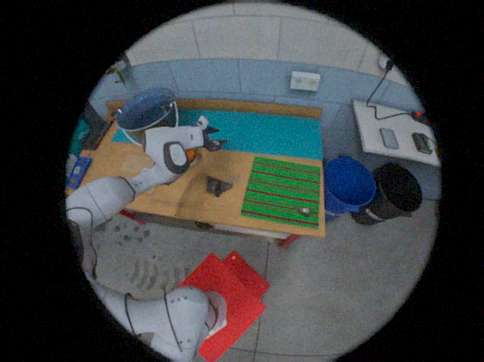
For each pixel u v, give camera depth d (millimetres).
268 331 1226
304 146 913
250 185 811
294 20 571
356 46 609
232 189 809
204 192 805
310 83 801
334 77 771
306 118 1009
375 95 804
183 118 1032
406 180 1261
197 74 860
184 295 359
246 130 972
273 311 1293
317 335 1196
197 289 396
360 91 806
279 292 1357
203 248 1526
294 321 1254
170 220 1473
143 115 884
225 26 628
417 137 705
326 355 1113
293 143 923
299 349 1153
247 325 623
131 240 1558
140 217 1487
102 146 963
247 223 735
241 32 648
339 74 752
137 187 516
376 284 1342
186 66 820
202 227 1438
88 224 337
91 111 877
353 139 1128
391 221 1589
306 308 1294
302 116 1008
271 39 662
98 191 356
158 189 817
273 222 735
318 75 767
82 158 920
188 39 688
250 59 759
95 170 882
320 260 1460
